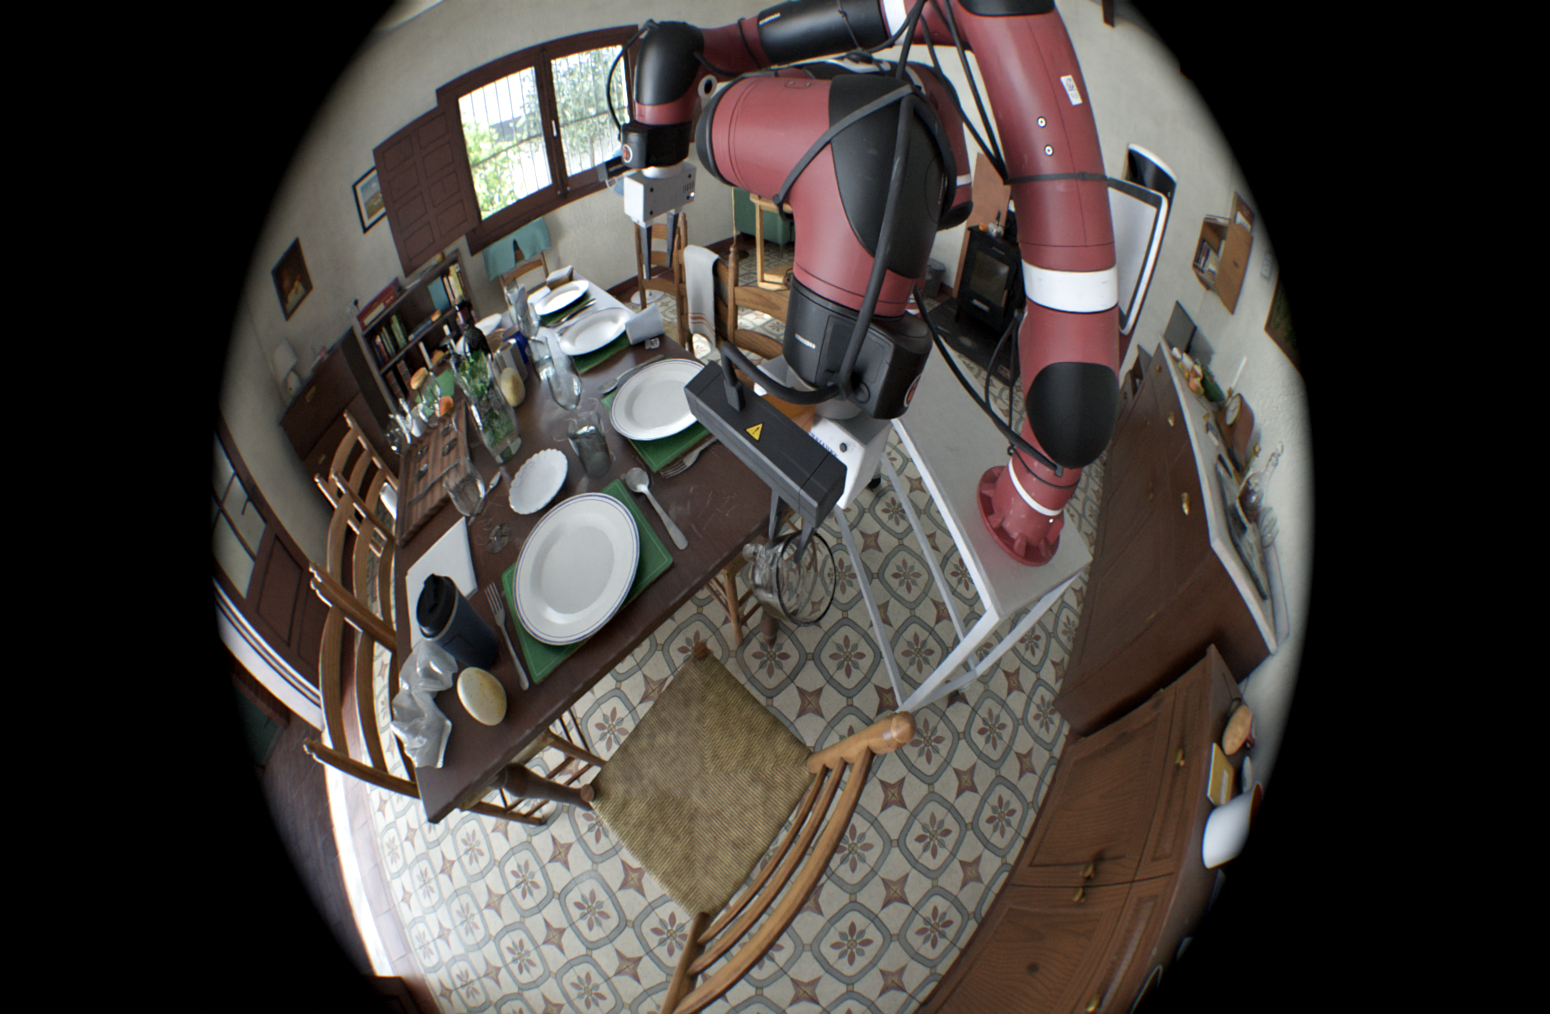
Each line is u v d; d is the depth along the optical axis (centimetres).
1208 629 40.4
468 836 79.4
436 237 151.8
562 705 45.3
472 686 36.4
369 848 55.7
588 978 60.1
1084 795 61.6
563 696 45.6
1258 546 28.7
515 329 95.3
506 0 78.9
